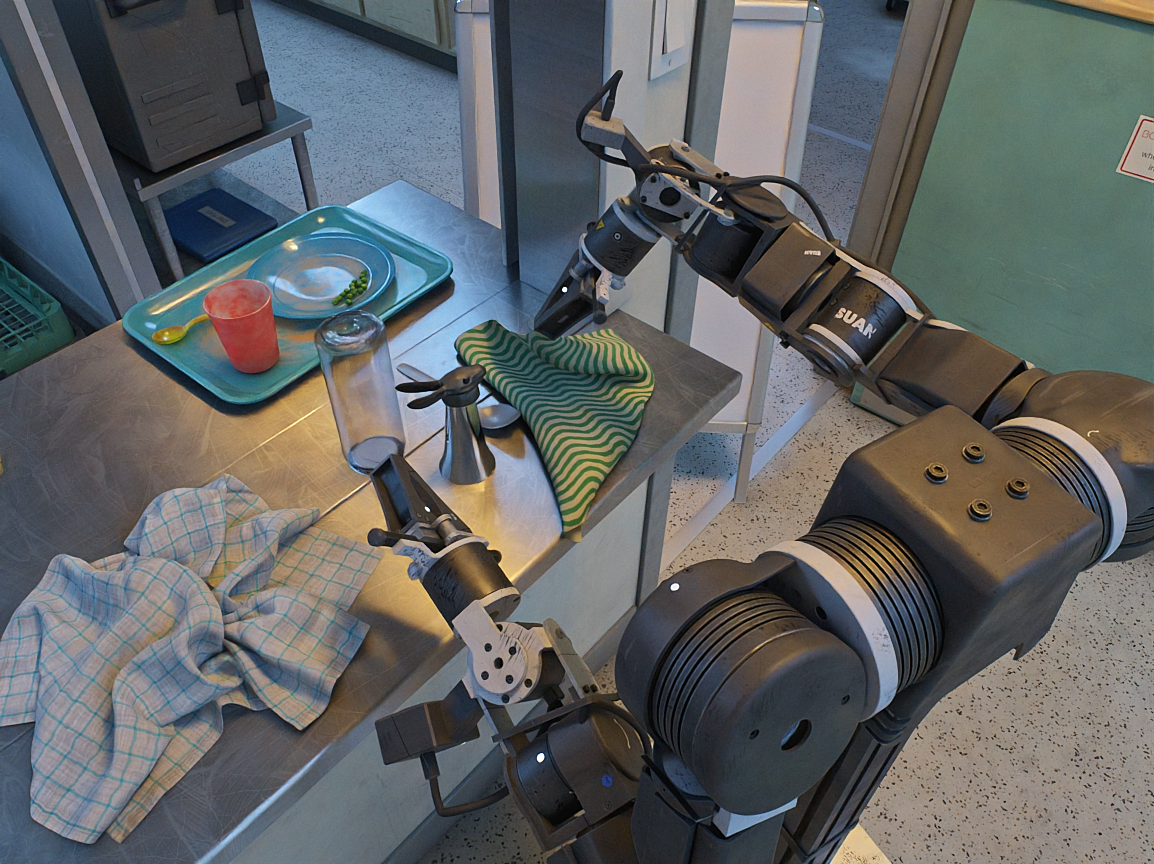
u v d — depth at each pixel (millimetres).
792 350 2469
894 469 478
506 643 604
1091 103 1560
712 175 761
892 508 468
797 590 475
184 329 1057
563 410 936
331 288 1122
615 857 538
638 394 987
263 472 906
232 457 921
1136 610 1862
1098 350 1802
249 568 760
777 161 1628
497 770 1582
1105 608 1866
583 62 878
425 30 3639
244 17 2128
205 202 2655
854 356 708
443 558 645
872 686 445
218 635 710
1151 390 558
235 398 956
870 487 478
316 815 1156
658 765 477
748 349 1843
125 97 2014
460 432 858
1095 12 1479
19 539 842
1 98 1930
